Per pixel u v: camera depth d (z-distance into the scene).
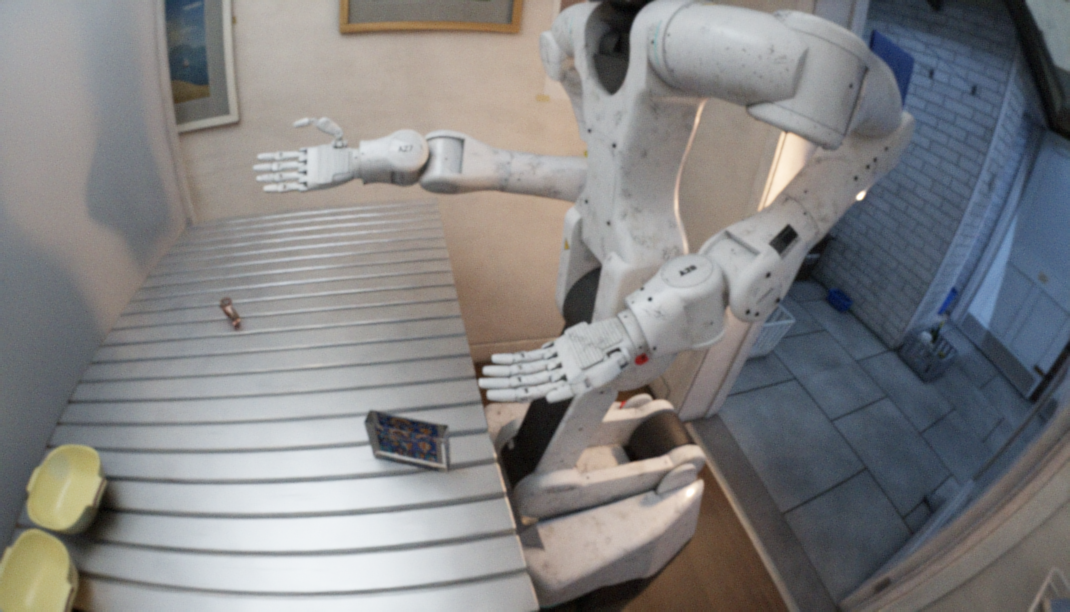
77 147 0.472
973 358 2.234
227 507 0.415
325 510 0.446
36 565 0.228
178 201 0.928
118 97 0.576
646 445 1.036
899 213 2.054
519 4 1.036
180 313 0.689
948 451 1.503
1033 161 1.640
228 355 0.634
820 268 2.799
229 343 0.646
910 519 1.217
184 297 0.731
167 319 0.669
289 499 0.446
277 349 0.657
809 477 1.435
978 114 1.340
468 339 1.766
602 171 0.546
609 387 0.677
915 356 2.028
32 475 0.292
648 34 0.362
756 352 1.997
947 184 1.665
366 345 0.689
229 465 0.463
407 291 0.825
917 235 1.944
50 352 0.422
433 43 1.068
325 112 1.101
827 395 1.834
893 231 2.124
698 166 1.369
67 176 0.456
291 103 1.050
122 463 0.411
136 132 0.677
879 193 2.184
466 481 0.510
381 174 0.667
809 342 2.190
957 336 2.473
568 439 0.794
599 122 0.519
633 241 0.538
